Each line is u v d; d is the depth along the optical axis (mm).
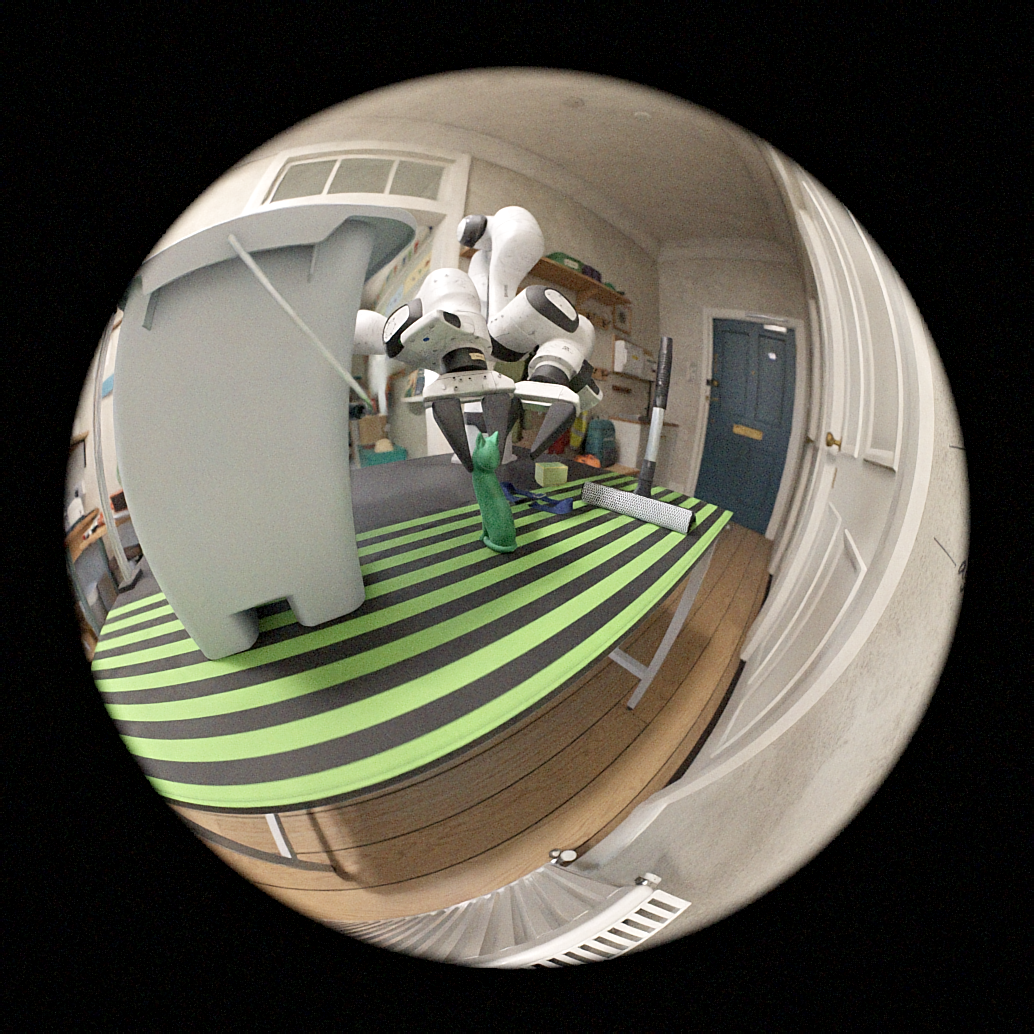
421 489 556
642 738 688
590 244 1482
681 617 606
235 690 115
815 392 959
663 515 409
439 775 580
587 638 220
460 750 142
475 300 328
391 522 411
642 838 256
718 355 1970
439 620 235
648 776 551
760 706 387
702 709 742
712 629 1121
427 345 303
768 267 1083
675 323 2186
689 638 1092
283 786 69
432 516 436
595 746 685
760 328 1503
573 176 952
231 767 57
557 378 387
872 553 173
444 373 328
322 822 308
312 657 174
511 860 331
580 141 520
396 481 606
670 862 111
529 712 178
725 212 799
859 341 184
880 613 91
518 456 855
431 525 407
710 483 2449
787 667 371
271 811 53
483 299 574
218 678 115
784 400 1584
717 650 995
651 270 1980
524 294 366
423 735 135
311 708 132
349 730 126
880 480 174
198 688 94
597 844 361
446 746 131
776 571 1370
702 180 545
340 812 370
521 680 182
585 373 409
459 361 316
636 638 1129
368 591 262
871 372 163
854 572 226
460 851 347
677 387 2446
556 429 360
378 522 412
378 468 717
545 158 764
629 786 532
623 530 409
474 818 458
